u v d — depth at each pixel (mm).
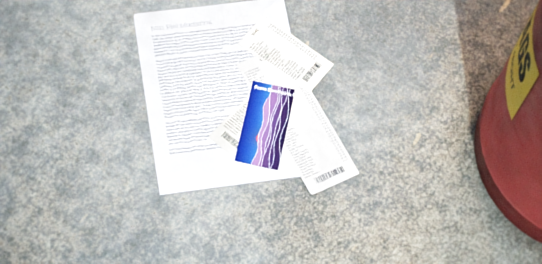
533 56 1329
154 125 1563
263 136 1568
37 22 1617
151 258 1481
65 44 1606
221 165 1546
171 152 1548
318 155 1564
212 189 1530
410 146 1583
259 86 1601
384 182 1556
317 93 1606
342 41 1647
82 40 1611
